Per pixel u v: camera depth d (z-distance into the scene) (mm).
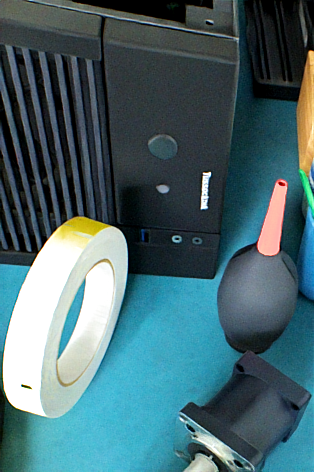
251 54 662
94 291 431
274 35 694
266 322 435
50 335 345
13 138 394
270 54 676
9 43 343
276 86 634
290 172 596
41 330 339
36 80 367
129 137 394
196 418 382
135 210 443
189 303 496
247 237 544
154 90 369
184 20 637
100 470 413
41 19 340
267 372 414
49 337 344
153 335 474
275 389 408
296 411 411
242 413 393
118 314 457
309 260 487
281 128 626
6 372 349
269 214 384
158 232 462
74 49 347
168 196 434
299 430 457
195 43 358
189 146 402
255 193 573
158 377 456
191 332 482
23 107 377
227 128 393
